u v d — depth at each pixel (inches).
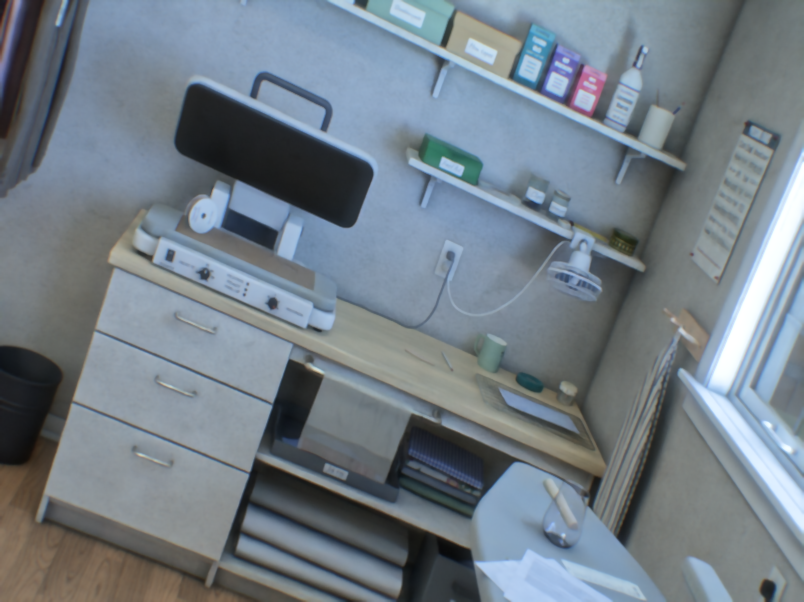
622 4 160.64
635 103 163.60
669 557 128.54
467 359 166.04
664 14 161.18
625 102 157.65
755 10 155.73
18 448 158.86
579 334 170.46
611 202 166.46
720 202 145.35
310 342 145.20
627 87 157.32
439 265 167.14
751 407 127.77
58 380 162.29
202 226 148.07
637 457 139.46
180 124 149.98
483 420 148.37
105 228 164.20
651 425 138.58
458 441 171.11
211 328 144.60
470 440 171.16
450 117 162.89
